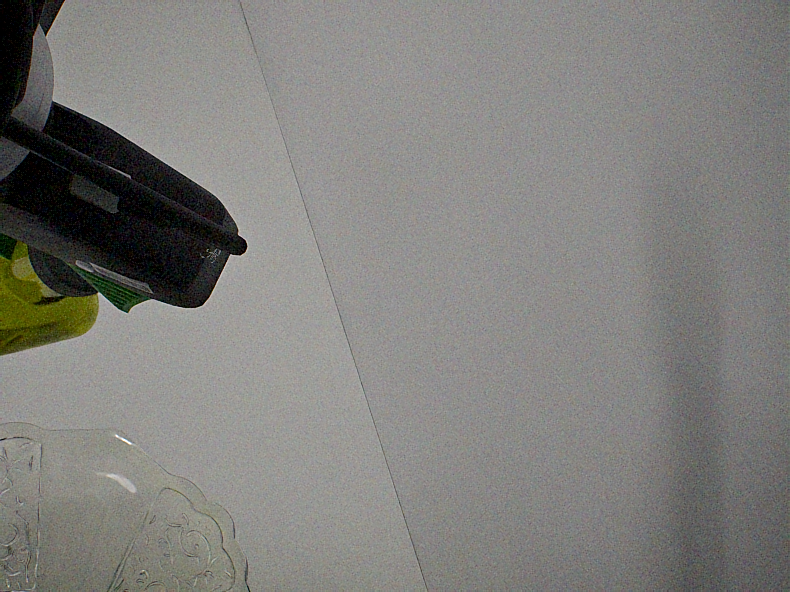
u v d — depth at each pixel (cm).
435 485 97.4
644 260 65.3
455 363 90.2
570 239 72.1
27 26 42.9
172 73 123.1
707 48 57.8
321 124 109.6
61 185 52.6
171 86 122.4
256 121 121.3
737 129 56.6
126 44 124.2
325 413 108.7
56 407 107.3
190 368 109.7
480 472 89.0
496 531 88.0
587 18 66.9
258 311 112.5
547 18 70.8
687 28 58.9
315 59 108.5
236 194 117.6
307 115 112.8
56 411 107.2
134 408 107.8
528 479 82.0
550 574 81.1
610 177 67.2
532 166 75.1
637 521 69.9
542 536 81.3
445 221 88.1
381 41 94.1
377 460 107.2
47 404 107.4
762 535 59.4
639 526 69.8
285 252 115.3
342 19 101.0
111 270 54.5
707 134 58.7
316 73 108.9
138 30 125.1
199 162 118.9
